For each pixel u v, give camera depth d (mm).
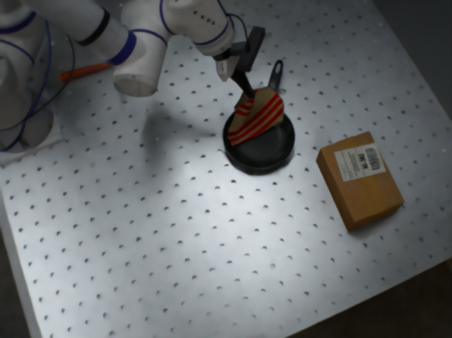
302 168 1402
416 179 1389
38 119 1372
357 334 1979
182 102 1478
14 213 1357
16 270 1302
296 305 1267
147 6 1117
